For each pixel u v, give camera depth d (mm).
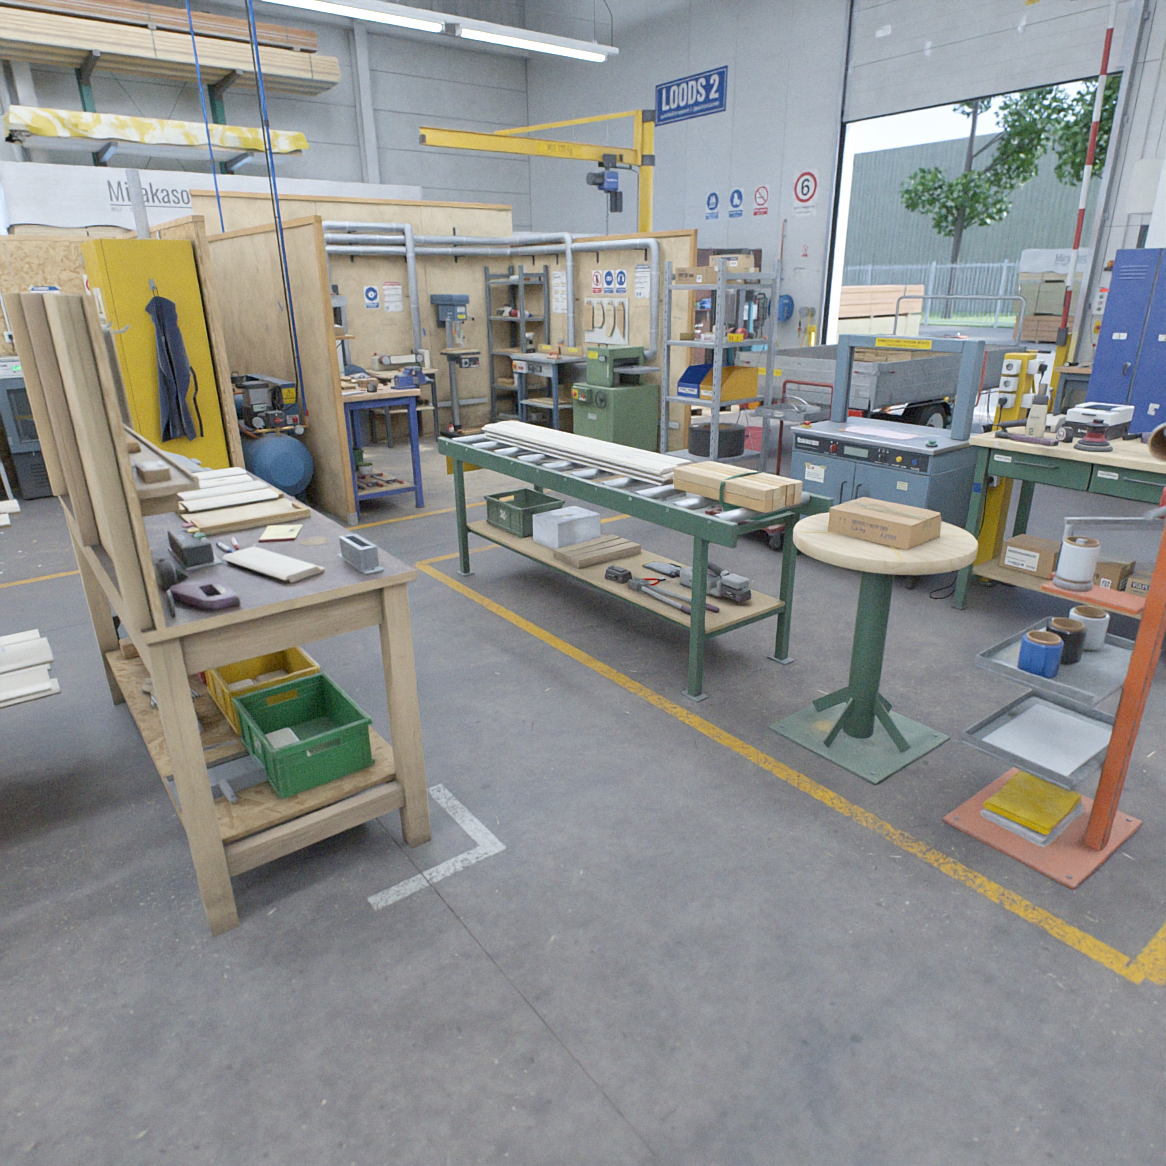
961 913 2188
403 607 2212
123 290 4773
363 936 2138
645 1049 1814
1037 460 3709
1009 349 7875
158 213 8063
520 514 4401
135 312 4841
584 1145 1614
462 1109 1687
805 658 3666
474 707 3283
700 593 3157
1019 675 2259
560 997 1948
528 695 3372
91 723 3201
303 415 6096
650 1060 1788
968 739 2431
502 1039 1842
